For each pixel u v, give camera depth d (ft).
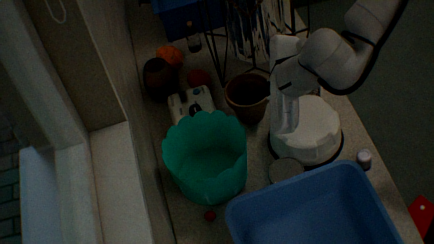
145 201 2.723
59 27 2.439
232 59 4.709
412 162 6.946
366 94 7.861
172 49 4.635
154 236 2.638
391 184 3.641
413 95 7.708
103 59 2.692
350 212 3.541
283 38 3.289
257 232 3.557
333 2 9.395
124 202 2.687
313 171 3.478
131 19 5.331
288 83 3.030
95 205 2.653
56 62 2.596
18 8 2.144
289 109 3.232
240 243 3.216
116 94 2.886
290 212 3.619
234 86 4.141
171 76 4.317
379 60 8.283
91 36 2.539
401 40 8.516
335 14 9.165
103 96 2.871
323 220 3.536
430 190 6.609
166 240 3.096
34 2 2.285
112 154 2.906
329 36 2.561
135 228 2.576
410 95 7.717
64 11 2.289
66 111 2.655
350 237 3.417
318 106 3.887
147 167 3.308
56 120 2.681
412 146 7.116
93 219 2.526
